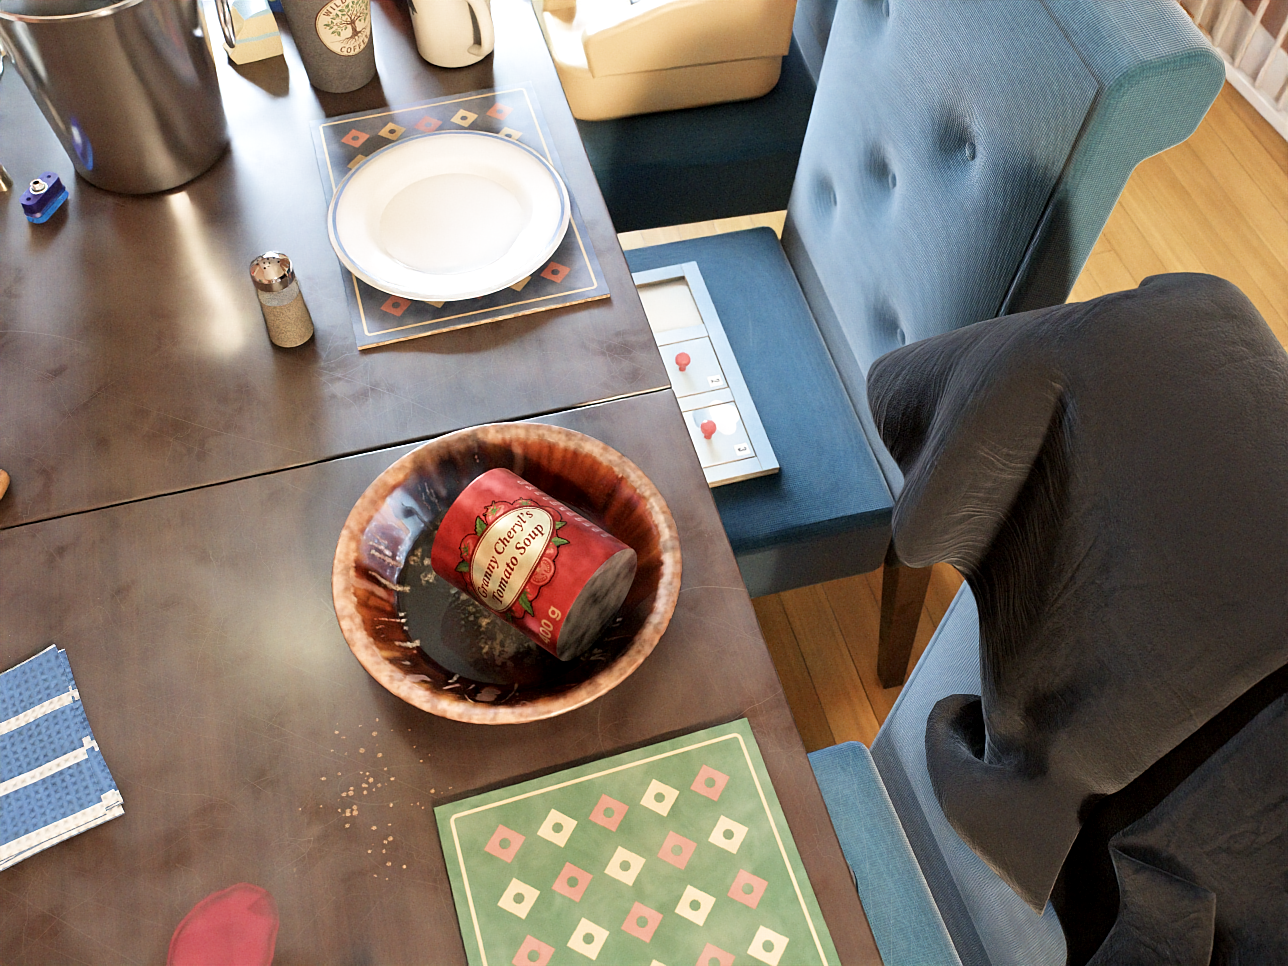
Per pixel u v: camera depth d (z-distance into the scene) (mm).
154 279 1093
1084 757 754
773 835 813
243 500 964
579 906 788
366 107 1220
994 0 989
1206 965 685
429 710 816
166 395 1021
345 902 794
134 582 924
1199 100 911
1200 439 677
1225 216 2201
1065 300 1070
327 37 1174
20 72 1053
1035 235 1004
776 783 838
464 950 777
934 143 1102
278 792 834
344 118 1204
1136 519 697
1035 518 796
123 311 1072
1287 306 2083
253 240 1120
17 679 874
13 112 1216
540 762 846
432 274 1070
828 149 1326
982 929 1000
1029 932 912
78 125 1077
